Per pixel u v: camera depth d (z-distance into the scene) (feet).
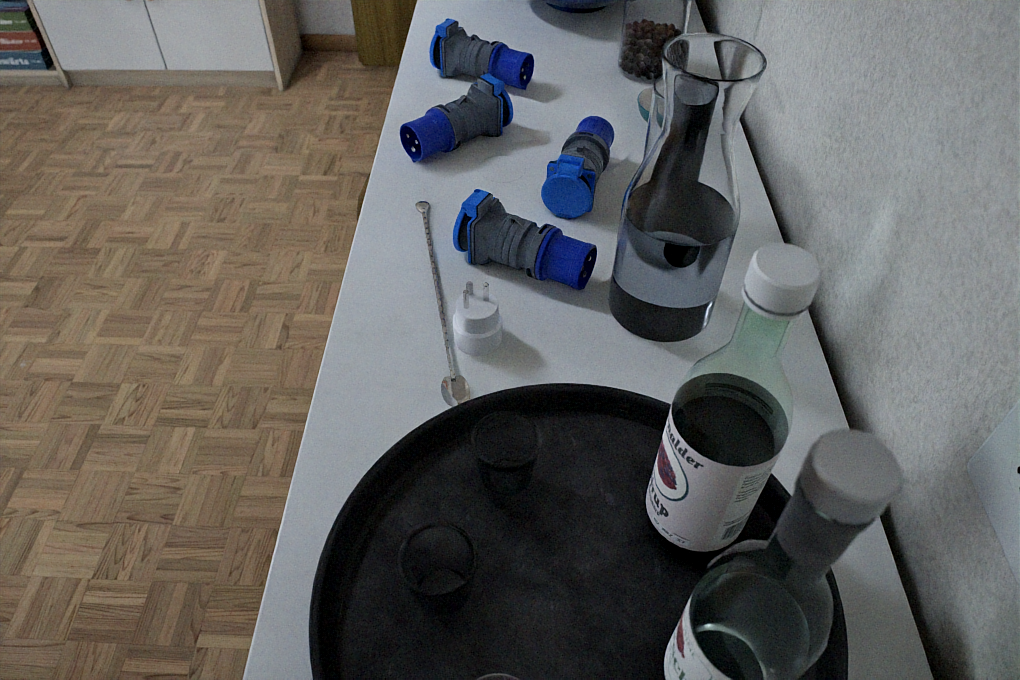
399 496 1.804
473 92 2.836
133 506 4.870
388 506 1.784
